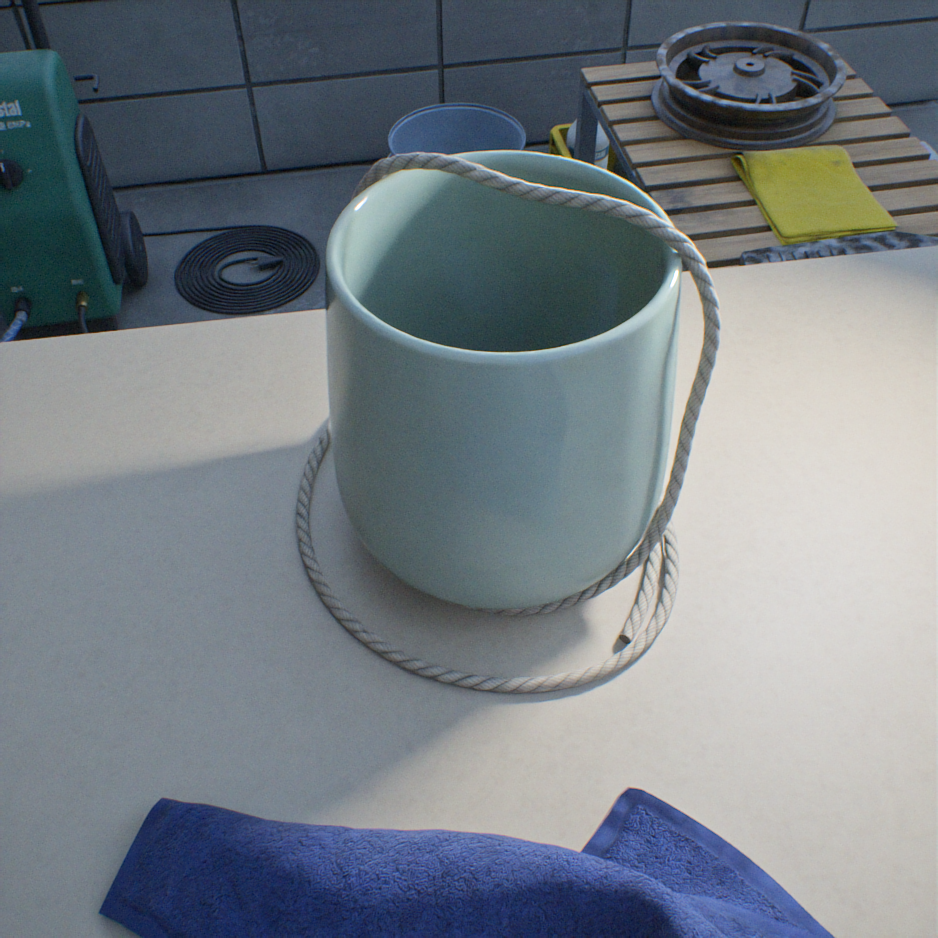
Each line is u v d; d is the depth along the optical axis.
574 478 0.373
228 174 2.207
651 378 0.368
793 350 0.578
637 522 0.421
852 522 0.492
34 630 0.455
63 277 1.722
